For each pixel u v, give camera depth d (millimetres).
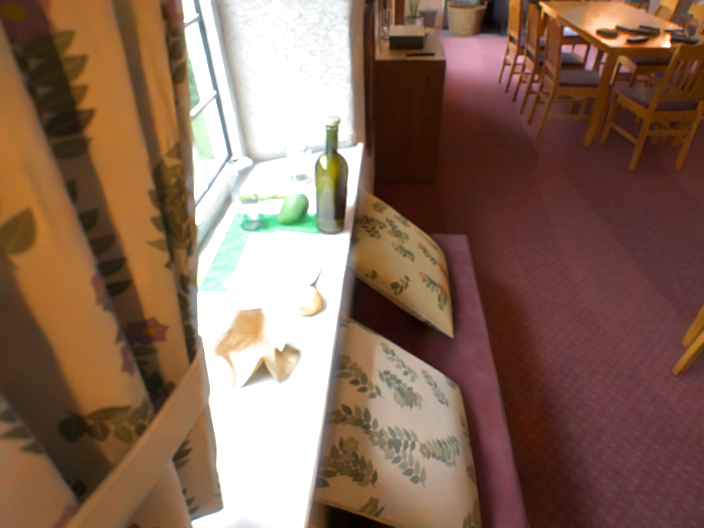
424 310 1315
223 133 1294
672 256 2409
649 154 3412
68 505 274
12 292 245
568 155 3412
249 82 1280
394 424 868
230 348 793
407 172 3046
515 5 4232
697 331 1825
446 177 3146
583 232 2596
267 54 1258
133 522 408
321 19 1263
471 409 1166
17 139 205
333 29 1291
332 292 933
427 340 1354
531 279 2268
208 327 857
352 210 1189
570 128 3833
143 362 402
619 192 2957
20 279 242
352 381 894
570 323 2025
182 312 428
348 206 1205
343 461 769
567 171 3202
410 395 953
